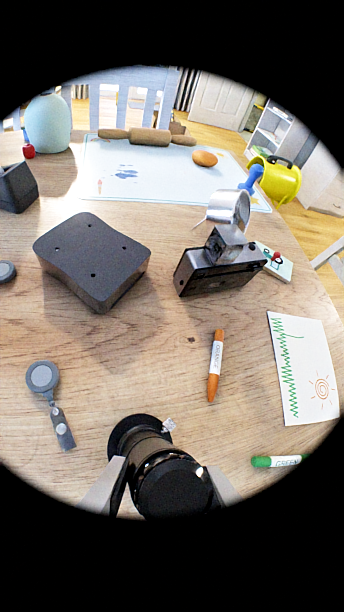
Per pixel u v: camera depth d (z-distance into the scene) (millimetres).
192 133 2603
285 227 401
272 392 219
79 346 211
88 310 233
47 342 207
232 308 270
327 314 298
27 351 198
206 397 206
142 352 219
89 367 202
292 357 246
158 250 301
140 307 247
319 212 2114
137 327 233
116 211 330
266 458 173
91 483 150
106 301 205
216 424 193
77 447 164
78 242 233
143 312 244
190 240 324
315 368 243
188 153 495
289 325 271
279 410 209
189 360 224
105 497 54
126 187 366
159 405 195
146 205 351
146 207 348
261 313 274
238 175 481
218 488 63
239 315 266
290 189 1625
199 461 173
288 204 2023
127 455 101
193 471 64
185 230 335
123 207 338
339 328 288
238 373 225
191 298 267
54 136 364
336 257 695
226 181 450
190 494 59
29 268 248
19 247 261
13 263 247
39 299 229
